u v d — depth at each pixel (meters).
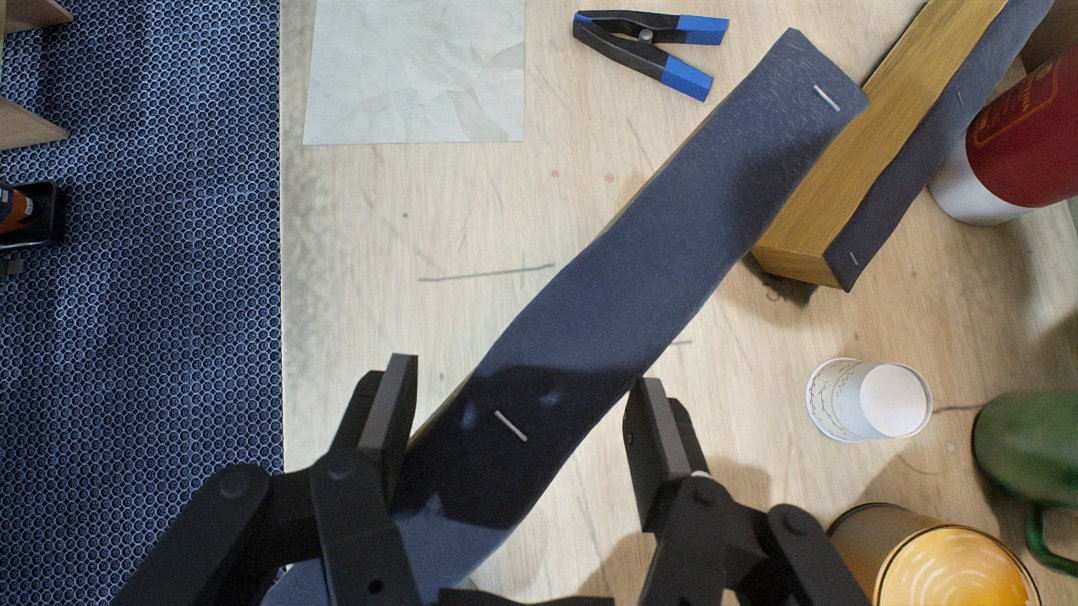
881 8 0.424
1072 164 0.290
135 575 0.086
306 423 0.371
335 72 0.422
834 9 0.425
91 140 1.412
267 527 0.103
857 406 0.314
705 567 0.097
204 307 1.315
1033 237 0.386
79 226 1.366
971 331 0.374
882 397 0.316
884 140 0.340
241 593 0.104
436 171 0.405
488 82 0.417
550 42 0.424
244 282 1.328
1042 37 0.410
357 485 0.107
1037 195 0.325
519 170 0.404
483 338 0.380
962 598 0.280
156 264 1.336
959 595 0.280
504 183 0.402
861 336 0.375
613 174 0.401
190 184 1.381
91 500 1.229
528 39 0.425
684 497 0.116
